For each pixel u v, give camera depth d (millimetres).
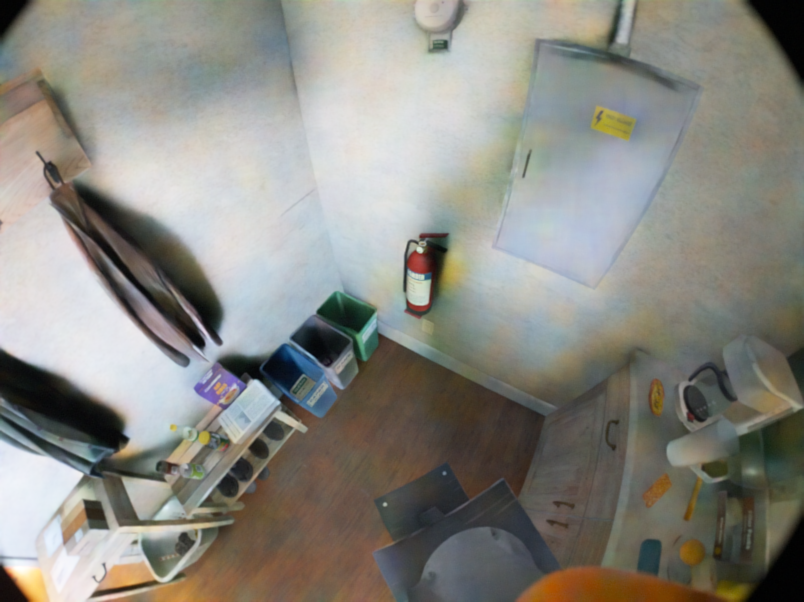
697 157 268
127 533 386
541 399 1242
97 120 299
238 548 844
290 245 1141
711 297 391
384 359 1667
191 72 439
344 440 1307
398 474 1167
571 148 407
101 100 282
